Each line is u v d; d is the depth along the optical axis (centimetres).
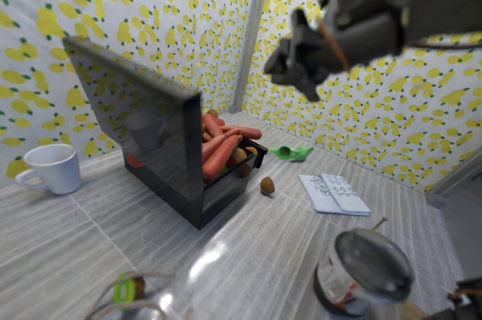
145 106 30.1
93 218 46.1
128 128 38.6
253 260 45.2
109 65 31.0
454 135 70.5
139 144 39.2
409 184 83.3
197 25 70.0
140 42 57.3
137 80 28.1
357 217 63.1
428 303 45.4
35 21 40.6
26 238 40.4
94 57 32.8
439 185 75.5
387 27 22.8
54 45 43.9
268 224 54.3
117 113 38.3
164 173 38.6
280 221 56.0
